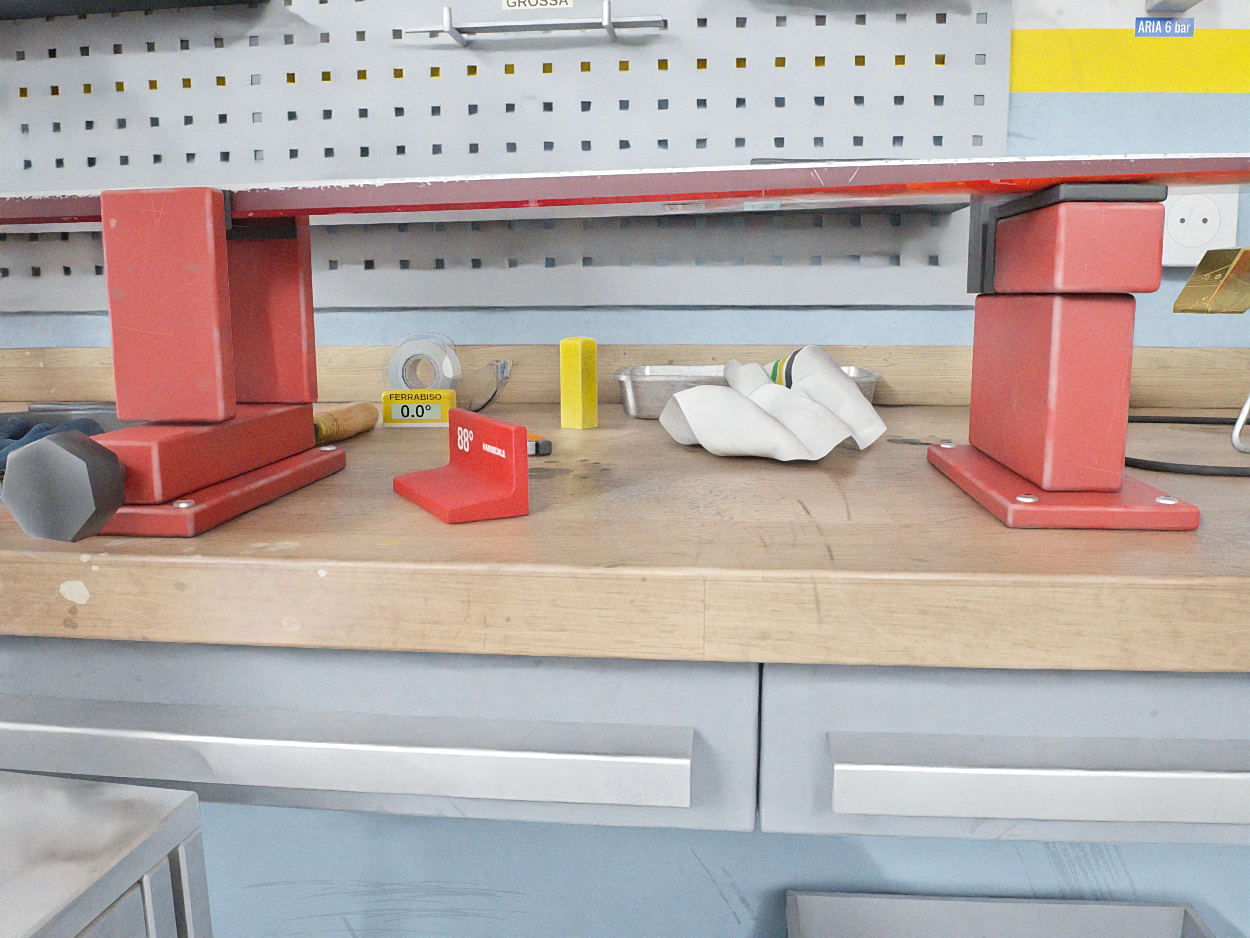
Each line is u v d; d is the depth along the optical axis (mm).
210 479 511
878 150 973
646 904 1150
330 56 1010
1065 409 490
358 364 1059
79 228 572
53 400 1100
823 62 980
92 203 522
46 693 505
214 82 1026
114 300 503
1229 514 501
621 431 825
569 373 837
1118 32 947
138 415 512
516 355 1040
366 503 541
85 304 1080
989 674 455
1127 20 945
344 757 456
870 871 1116
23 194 524
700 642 414
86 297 1079
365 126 1018
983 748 446
